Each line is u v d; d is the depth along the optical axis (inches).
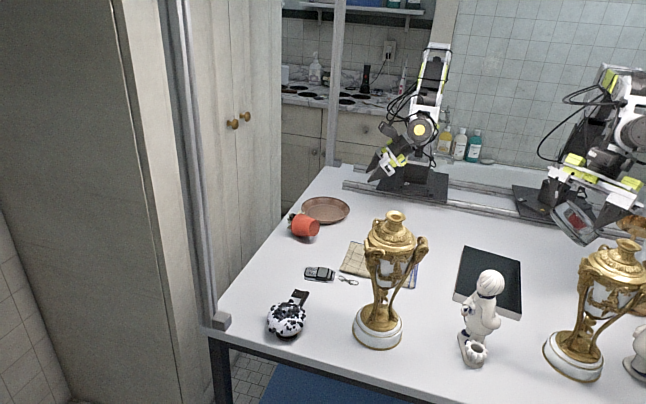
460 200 50.28
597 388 28.33
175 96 22.68
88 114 34.27
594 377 28.73
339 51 52.41
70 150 36.64
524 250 43.29
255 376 62.60
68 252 43.32
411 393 27.76
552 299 36.47
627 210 29.93
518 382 28.38
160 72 34.53
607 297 25.65
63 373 55.41
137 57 31.52
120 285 43.57
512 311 33.58
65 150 36.80
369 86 96.49
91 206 39.23
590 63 86.98
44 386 52.76
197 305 30.24
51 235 42.77
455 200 50.41
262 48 54.25
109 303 45.53
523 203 49.26
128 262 41.54
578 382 28.68
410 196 51.19
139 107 32.78
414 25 92.54
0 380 46.43
